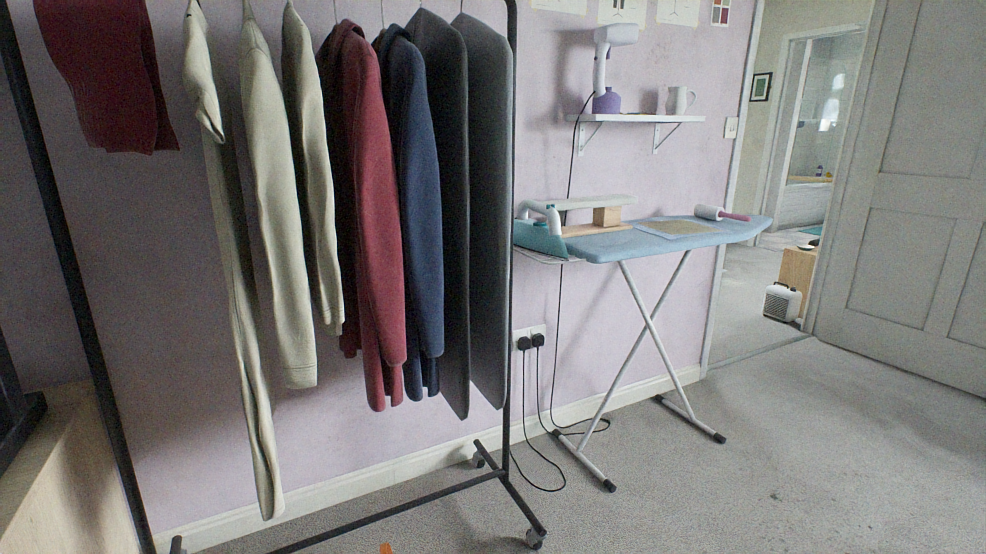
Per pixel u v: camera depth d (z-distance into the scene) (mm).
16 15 941
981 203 2108
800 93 5136
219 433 1345
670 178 1900
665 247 1418
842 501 1593
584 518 1518
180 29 1064
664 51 1714
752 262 4389
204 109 707
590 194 1733
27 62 966
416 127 850
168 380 1246
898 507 1570
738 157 2037
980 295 2165
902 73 2280
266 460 950
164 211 1142
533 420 1894
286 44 896
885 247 2452
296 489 1503
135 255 1139
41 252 1056
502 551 1399
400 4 1262
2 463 824
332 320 908
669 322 2140
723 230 1612
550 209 1335
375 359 985
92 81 800
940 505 1579
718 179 2035
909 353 2418
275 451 994
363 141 812
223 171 830
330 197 817
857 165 2495
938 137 2211
